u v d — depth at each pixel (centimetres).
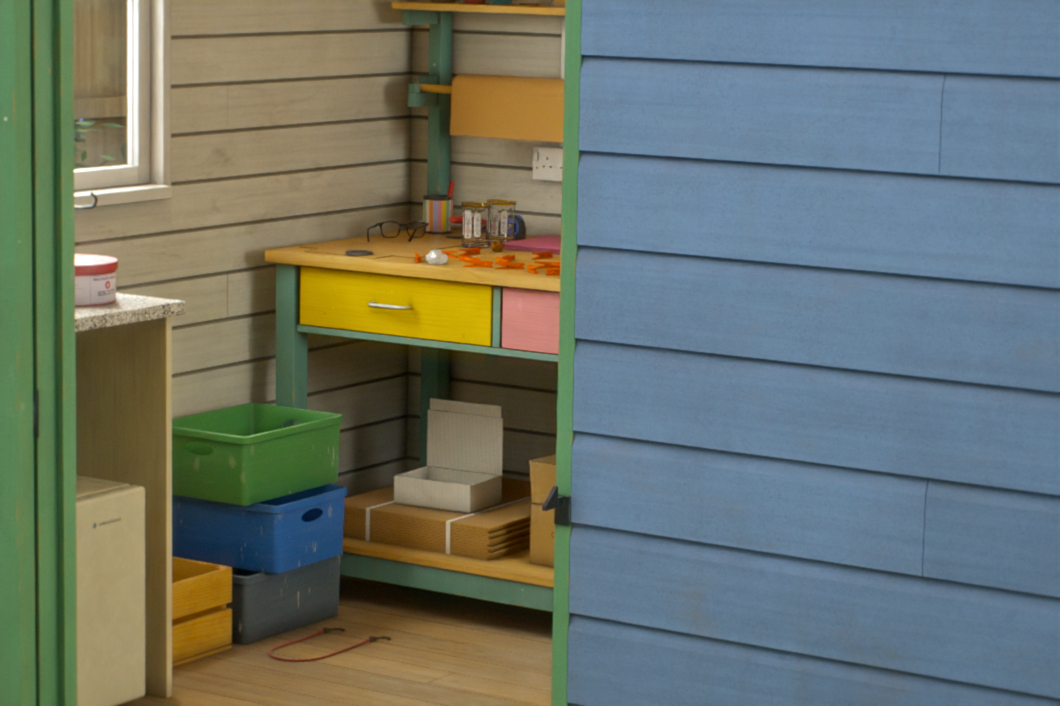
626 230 344.7
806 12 327.5
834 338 330.6
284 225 717.4
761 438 337.7
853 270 328.8
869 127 324.8
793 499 336.2
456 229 754.7
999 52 314.7
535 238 723.1
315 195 727.3
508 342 664.1
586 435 352.2
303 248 703.2
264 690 623.2
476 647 664.0
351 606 701.9
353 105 737.5
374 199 749.8
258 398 715.3
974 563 324.0
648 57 340.1
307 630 677.1
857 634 333.6
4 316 397.3
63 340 404.9
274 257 697.0
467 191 753.1
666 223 341.4
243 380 709.3
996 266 318.0
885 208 324.9
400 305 680.4
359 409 753.5
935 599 327.3
